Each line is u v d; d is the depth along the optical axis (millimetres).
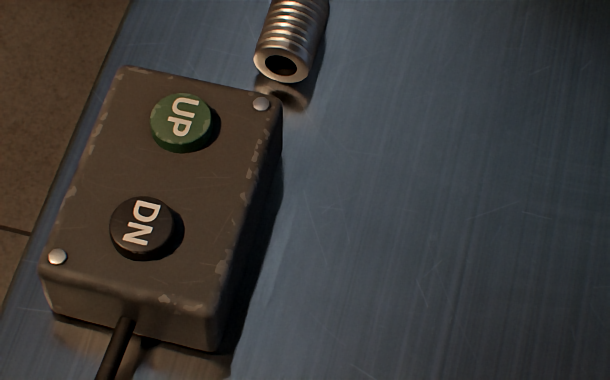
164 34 531
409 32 533
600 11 542
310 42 505
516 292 468
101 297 430
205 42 529
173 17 536
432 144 503
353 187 491
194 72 520
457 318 462
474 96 516
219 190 446
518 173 496
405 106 513
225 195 445
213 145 456
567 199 490
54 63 1585
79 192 444
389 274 471
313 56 509
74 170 494
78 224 437
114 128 459
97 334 456
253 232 466
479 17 538
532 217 485
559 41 532
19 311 461
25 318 459
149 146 455
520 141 504
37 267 431
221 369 450
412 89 517
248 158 453
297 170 495
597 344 457
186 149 452
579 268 474
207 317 423
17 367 449
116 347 432
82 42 1604
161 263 430
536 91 518
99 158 452
